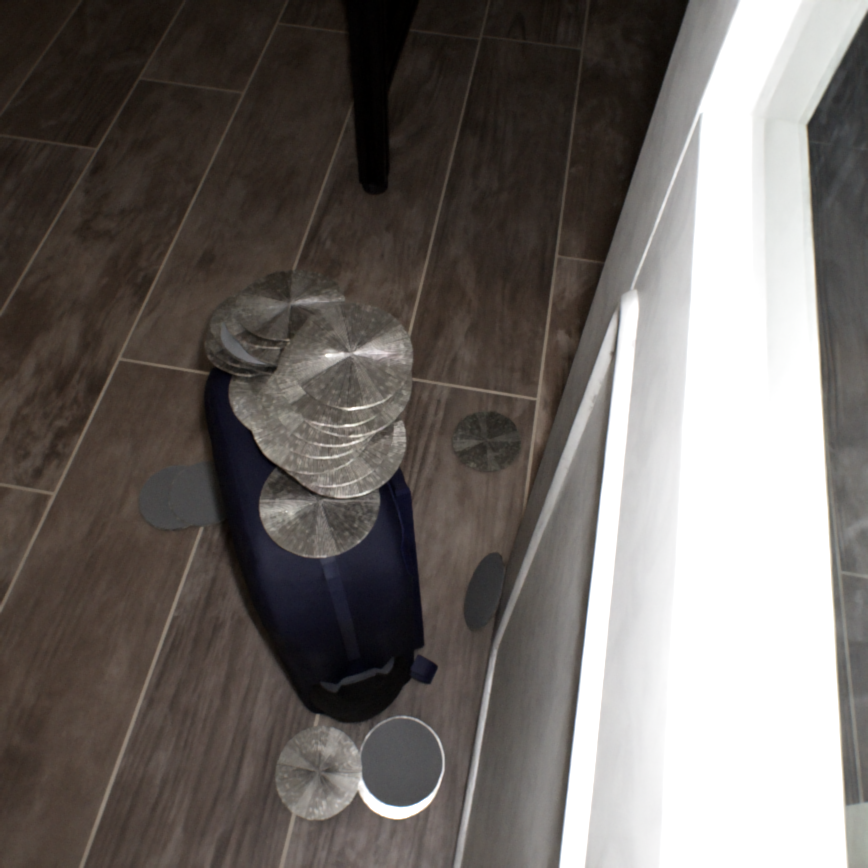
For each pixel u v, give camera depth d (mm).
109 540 1043
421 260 1313
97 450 1113
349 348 637
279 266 1298
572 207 1386
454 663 972
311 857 860
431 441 1134
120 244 1314
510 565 873
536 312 1262
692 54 297
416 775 899
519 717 455
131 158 1422
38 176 1392
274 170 1415
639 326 298
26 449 1110
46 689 944
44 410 1144
